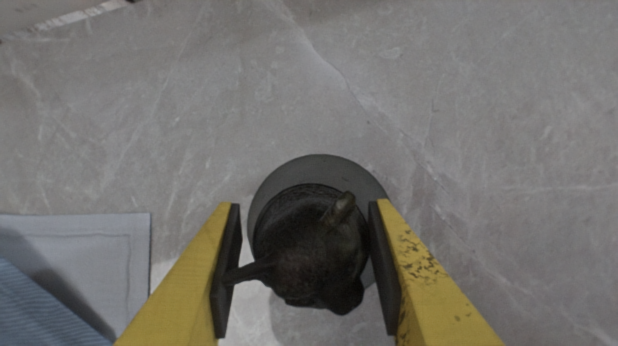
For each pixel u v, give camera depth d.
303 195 0.102
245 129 0.171
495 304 0.159
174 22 0.177
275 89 0.171
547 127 0.162
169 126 0.173
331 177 0.136
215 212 0.105
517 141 0.163
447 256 0.161
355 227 0.094
